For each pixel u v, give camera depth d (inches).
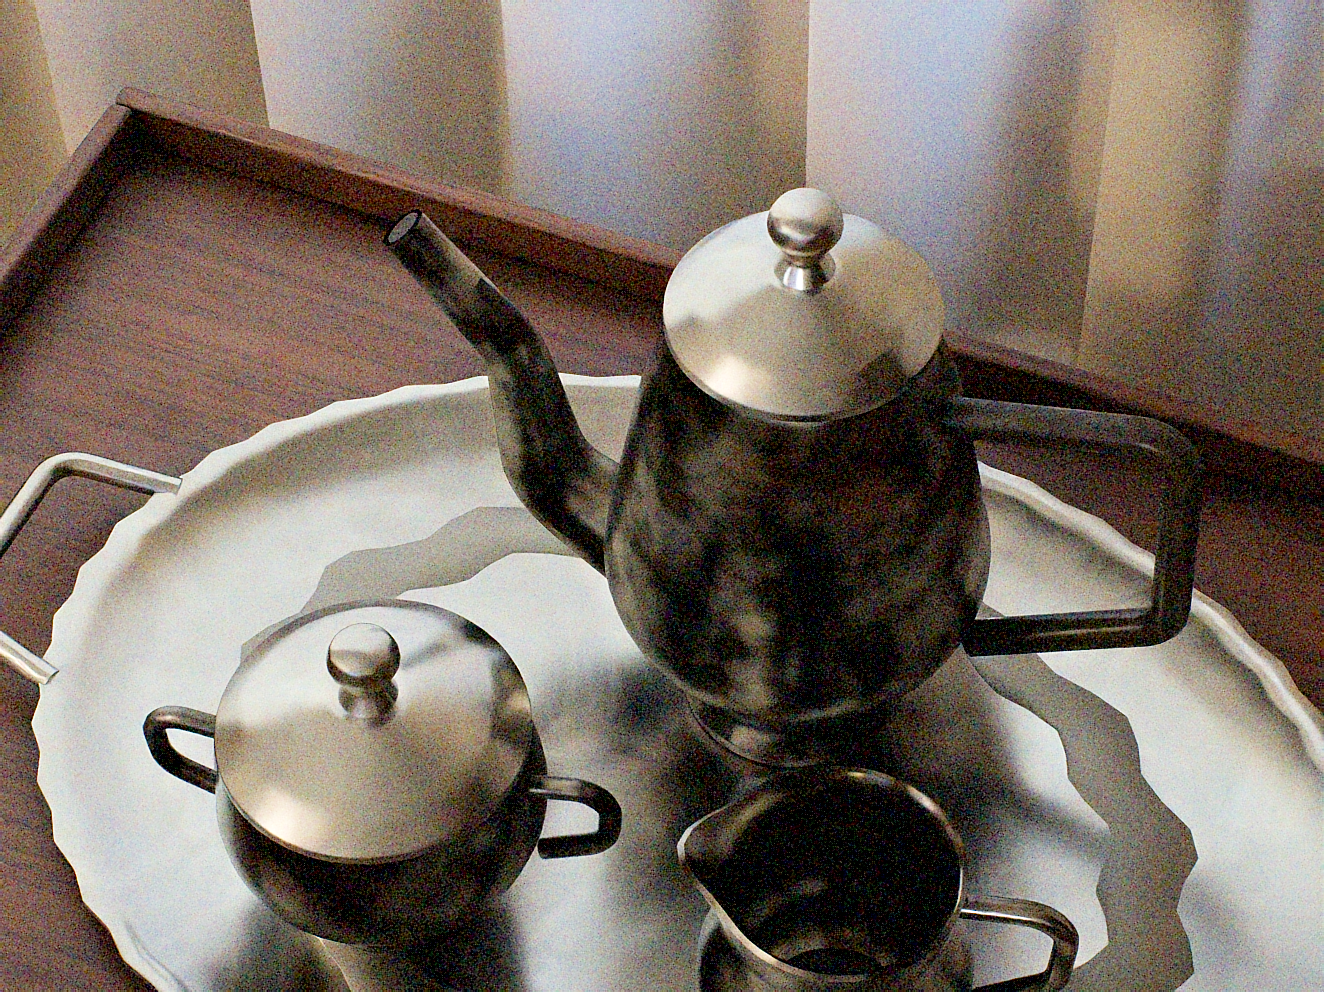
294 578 41.62
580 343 44.27
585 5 46.99
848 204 47.58
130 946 37.56
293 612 41.27
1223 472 42.67
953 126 46.65
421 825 35.25
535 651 40.82
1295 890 38.33
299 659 36.38
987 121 47.59
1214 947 37.96
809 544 35.36
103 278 45.17
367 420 42.73
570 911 38.39
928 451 35.40
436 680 36.07
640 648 37.83
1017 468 42.76
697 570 36.11
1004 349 42.93
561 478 38.34
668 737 39.96
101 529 42.32
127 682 40.43
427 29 51.96
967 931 35.93
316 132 51.06
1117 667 40.54
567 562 41.72
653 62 48.55
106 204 46.08
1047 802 39.27
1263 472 42.27
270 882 36.11
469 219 44.97
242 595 41.45
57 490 42.75
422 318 44.61
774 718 37.37
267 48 50.04
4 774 39.90
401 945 37.84
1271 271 48.55
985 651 38.37
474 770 35.57
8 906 38.69
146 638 40.88
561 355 44.14
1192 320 46.84
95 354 44.27
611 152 49.39
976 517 37.12
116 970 38.11
